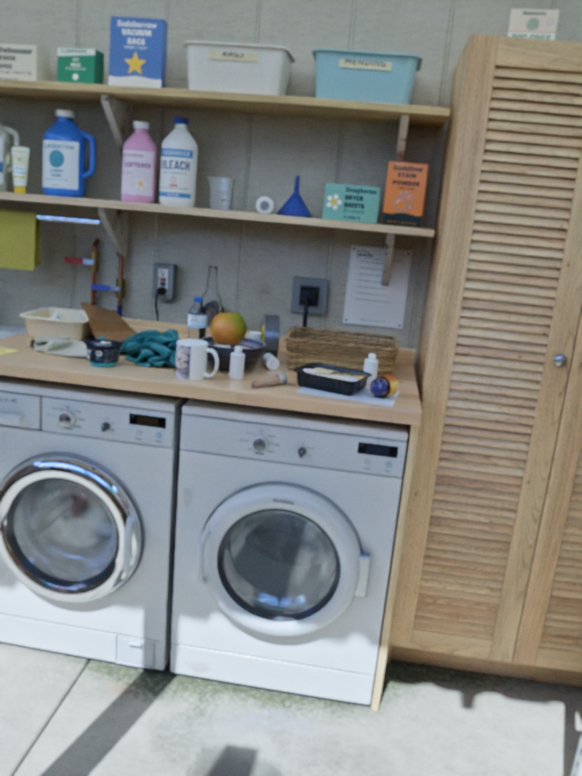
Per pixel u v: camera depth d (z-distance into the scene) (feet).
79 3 7.455
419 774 5.833
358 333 7.280
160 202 7.336
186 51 7.428
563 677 7.154
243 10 7.250
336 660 6.493
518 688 7.059
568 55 5.647
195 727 6.156
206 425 6.093
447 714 6.598
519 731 6.438
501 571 6.819
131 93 6.757
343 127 7.398
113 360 6.237
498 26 6.956
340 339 7.318
